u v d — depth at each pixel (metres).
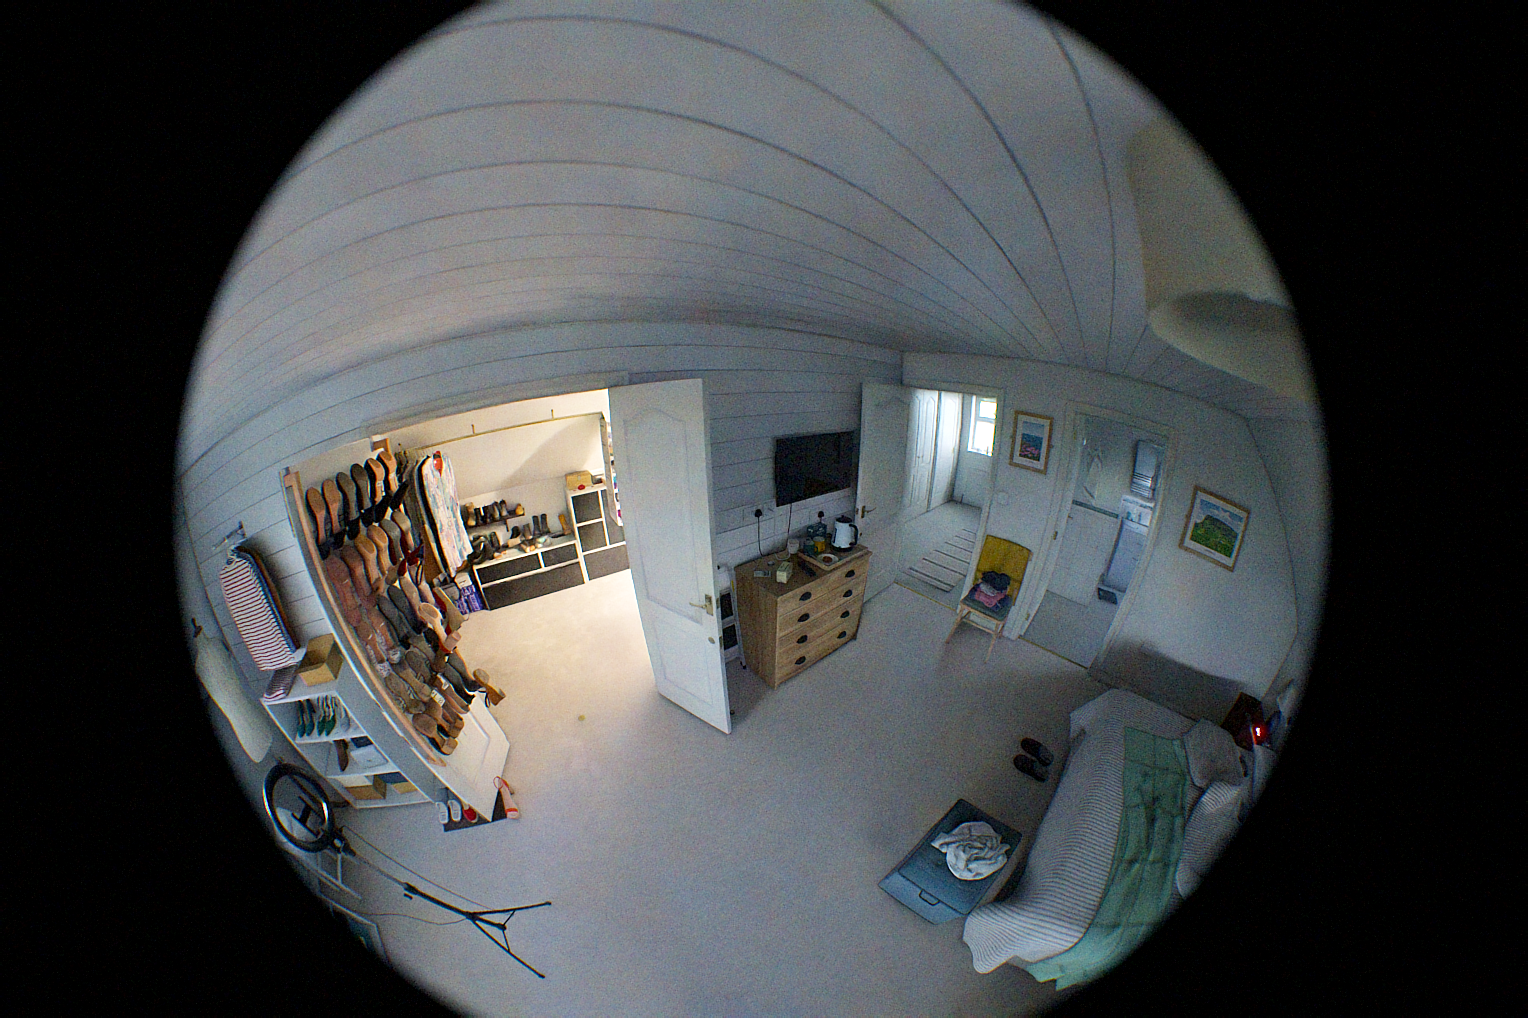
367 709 0.840
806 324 1.888
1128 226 0.184
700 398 1.254
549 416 2.598
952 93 0.129
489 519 2.940
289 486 0.394
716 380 1.898
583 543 3.511
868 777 1.570
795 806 1.442
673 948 0.638
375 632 0.725
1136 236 0.191
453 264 0.446
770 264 0.861
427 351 0.971
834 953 0.605
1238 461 0.597
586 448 3.306
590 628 2.888
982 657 2.352
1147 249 0.103
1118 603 2.534
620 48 0.090
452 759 1.011
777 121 0.247
